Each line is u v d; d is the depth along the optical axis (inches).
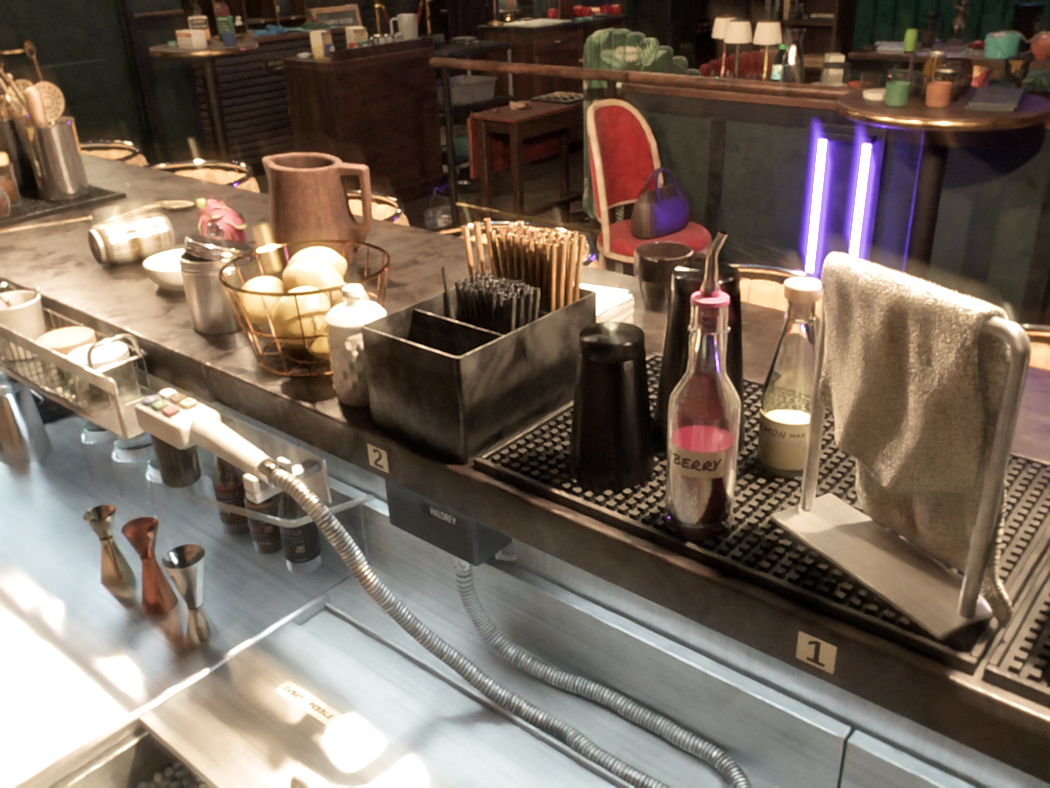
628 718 40.11
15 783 38.46
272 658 43.51
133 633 46.53
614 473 34.02
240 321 44.86
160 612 47.72
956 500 27.78
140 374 51.16
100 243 59.59
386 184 230.07
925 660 26.45
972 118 99.31
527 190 245.01
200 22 192.83
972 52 230.83
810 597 28.55
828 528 31.24
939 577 28.75
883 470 27.73
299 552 49.70
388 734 39.16
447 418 36.53
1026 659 25.99
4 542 54.01
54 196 75.07
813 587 29.12
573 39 266.65
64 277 59.36
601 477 34.16
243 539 53.45
